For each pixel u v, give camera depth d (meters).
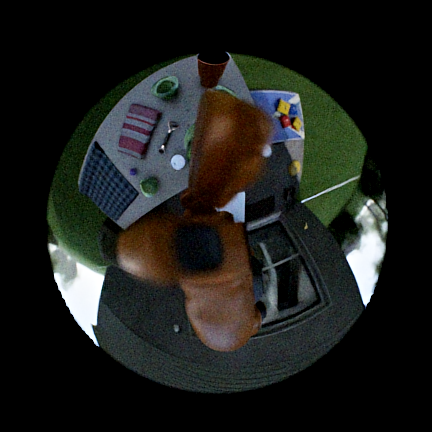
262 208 1.631
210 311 0.057
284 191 1.386
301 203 1.691
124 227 0.580
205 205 0.118
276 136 0.640
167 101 0.143
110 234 0.495
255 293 0.100
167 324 1.080
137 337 0.778
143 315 1.268
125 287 2.066
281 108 0.364
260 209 1.644
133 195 0.409
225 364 0.406
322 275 0.761
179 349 0.677
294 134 0.580
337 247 0.804
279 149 0.859
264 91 0.272
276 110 0.414
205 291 0.057
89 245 1.890
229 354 0.542
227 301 0.060
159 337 0.861
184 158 0.261
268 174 1.144
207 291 0.057
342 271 0.556
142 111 0.135
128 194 0.393
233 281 0.061
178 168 0.282
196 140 0.053
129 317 1.231
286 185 1.293
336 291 0.468
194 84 0.106
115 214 0.461
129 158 0.270
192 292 0.061
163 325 1.068
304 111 0.378
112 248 0.516
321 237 1.084
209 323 0.052
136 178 0.353
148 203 0.480
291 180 1.219
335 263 0.709
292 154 0.888
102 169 0.232
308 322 0.463
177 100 0.151
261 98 0.342
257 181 1.224
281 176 1.167
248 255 0.077
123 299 1.724
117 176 0.301
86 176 0.183
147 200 0.464
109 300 1.823
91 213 1.033
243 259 0.070
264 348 0.477
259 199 1.477
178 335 0.899
